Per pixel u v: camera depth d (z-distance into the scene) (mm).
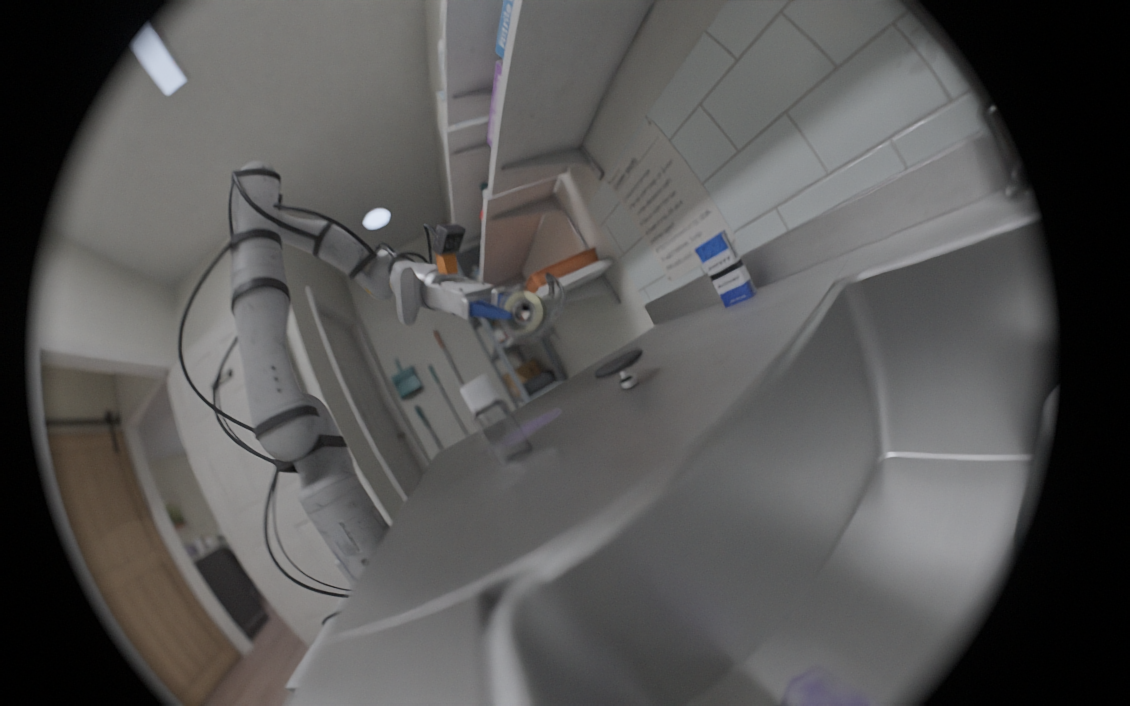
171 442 2218
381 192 1891
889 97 82
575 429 263
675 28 239
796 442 136
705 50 231
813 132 194
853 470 158
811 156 216
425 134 1589
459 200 1061
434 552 148
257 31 323
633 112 423
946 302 84
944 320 90
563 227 895
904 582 63
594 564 101
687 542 112
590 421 262
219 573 1083
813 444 141
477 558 124
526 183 659
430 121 1498
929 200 101
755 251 369
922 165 90
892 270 127
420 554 151
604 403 295
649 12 243
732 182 346
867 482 166
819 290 200
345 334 2230
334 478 285
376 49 801
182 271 995
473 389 252
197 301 1072
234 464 960
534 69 320
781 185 278
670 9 217
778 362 147
